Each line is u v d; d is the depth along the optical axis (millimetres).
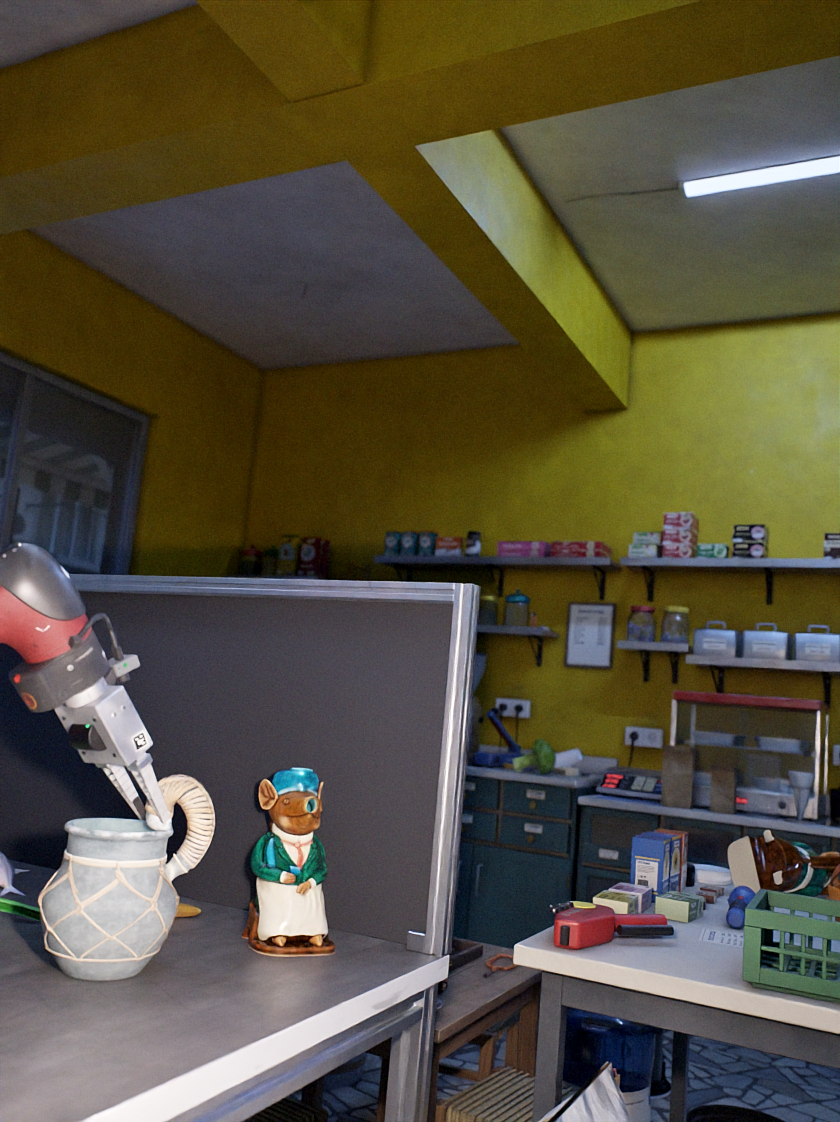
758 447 4302
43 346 4238
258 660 1667
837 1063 1201
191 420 5115
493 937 3841
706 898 1854
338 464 5317
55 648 1089
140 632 1795
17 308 4112
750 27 2062
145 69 2751
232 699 1676
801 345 4295
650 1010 1310
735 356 4420
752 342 4396
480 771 3970
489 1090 2019
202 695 1706
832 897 1694
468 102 2400
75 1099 818
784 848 1952
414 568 4986
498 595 4740
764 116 2970
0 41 2941
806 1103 2915
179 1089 883
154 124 2693
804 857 1956
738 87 2849
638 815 3672
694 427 4449
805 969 1325
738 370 4403
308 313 4800
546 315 3632
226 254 4235
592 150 3226
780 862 1943
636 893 1697
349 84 2381
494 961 2295
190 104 2641
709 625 4263
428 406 5120
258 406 5639
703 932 1574
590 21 2110
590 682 4461
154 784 1188
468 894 3923
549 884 3777
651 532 4315
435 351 5155
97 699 1134
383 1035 1261
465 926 3904
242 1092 987
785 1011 1206
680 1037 2172
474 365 5036
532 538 4718
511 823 3893
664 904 1669
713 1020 1273
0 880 1596
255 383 5610
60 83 2916
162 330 4909
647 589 4353
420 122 2499
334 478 5313
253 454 5601
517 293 3467
